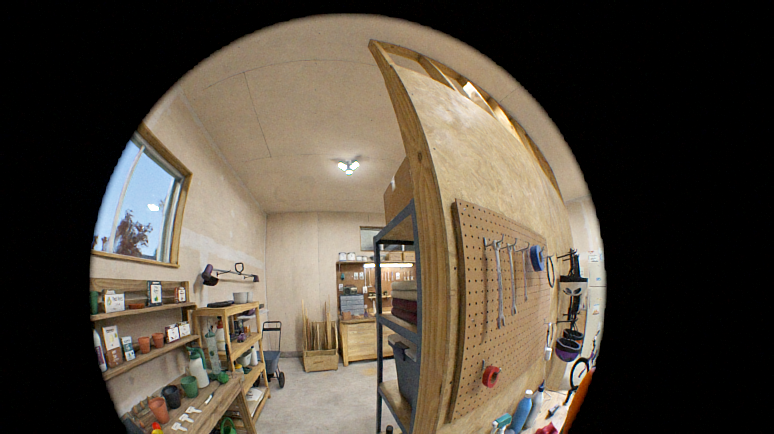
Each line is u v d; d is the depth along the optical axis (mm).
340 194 2846
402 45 348
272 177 2111
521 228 363
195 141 816
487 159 369
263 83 663
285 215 3397
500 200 370
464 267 312
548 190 540
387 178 2351
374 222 3706
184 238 1021
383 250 3712
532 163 493
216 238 1555
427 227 395
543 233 446
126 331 376
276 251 3374
